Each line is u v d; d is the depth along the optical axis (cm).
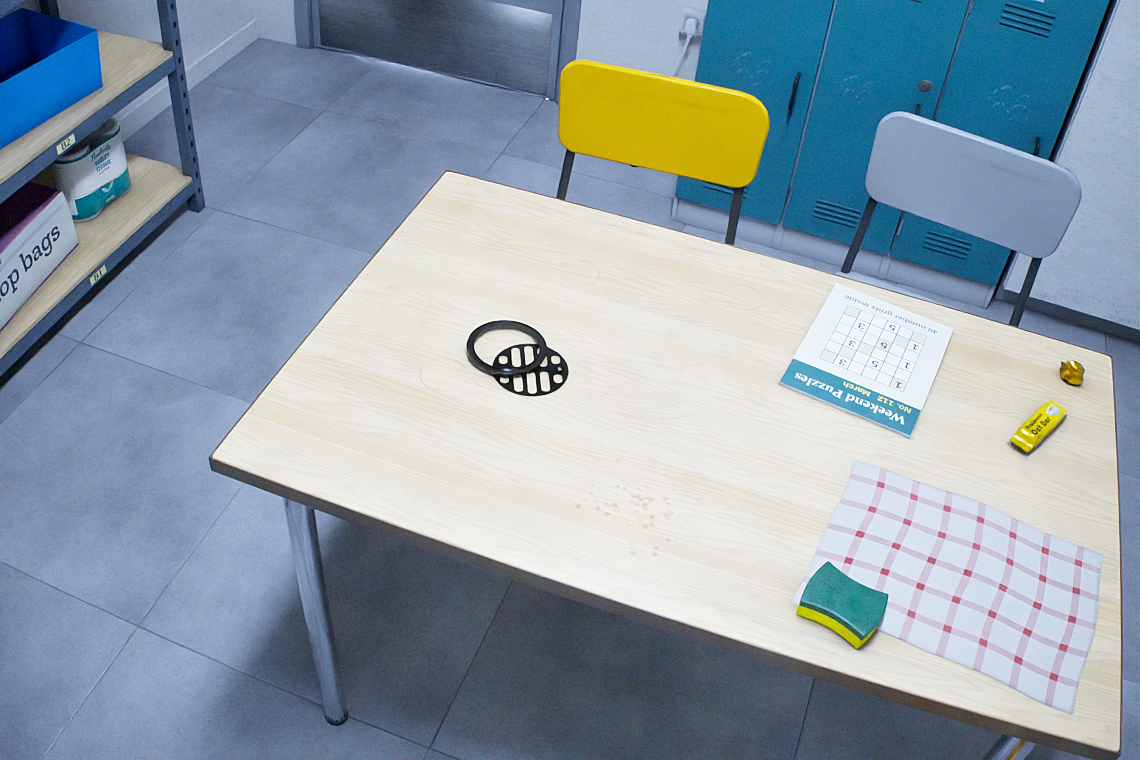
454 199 169.1
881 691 110.3
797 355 146.9
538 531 121.9
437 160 310.5
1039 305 278.6
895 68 243.3
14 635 184.2
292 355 140.4
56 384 232.4
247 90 334.7
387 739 177.5
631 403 138.3
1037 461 135.7
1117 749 104.4
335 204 290.8
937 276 277.7
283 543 206.1
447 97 338.5
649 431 134.9
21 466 213.9
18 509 205.6
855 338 150.6
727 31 252.5
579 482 127.8
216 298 258.4
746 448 133.9
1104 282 259.9
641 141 197.6
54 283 240.1
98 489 211.6
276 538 206.9
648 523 123.9
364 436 130.6
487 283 154.1
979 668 111.4
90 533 203.2
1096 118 233.7
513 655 192.0
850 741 182.9
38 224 233.0
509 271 156.6
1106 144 236.8
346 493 123.7
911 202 196.0
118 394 231.9
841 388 142.6
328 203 290.9
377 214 288.6
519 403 136.8
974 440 137.8
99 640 185.7
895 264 280.1
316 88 337.9
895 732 184.6
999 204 187.6
